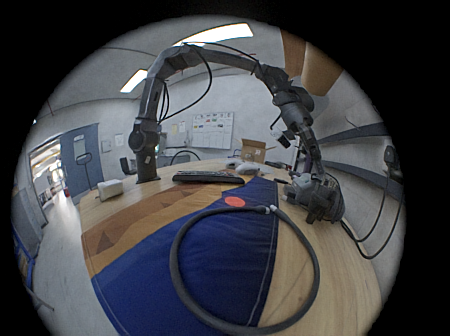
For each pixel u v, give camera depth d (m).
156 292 0.069
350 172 0.153
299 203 0.224
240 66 0.105
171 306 0.062
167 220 0.147
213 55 0.080
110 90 0.878
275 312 0.057
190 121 2.081
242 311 0.061
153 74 0.111
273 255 0.106
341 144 0.201
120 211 0.156
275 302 0.065
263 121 1.408
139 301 0.059
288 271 0.089
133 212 0.157
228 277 0.087
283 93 0.119
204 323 0.054
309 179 0.199
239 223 0.152
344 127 0.134
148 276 0.080
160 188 0.247
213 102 1.609
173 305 0.063
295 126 0.150
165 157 2.409
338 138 0.184
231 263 0.099
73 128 0.797
